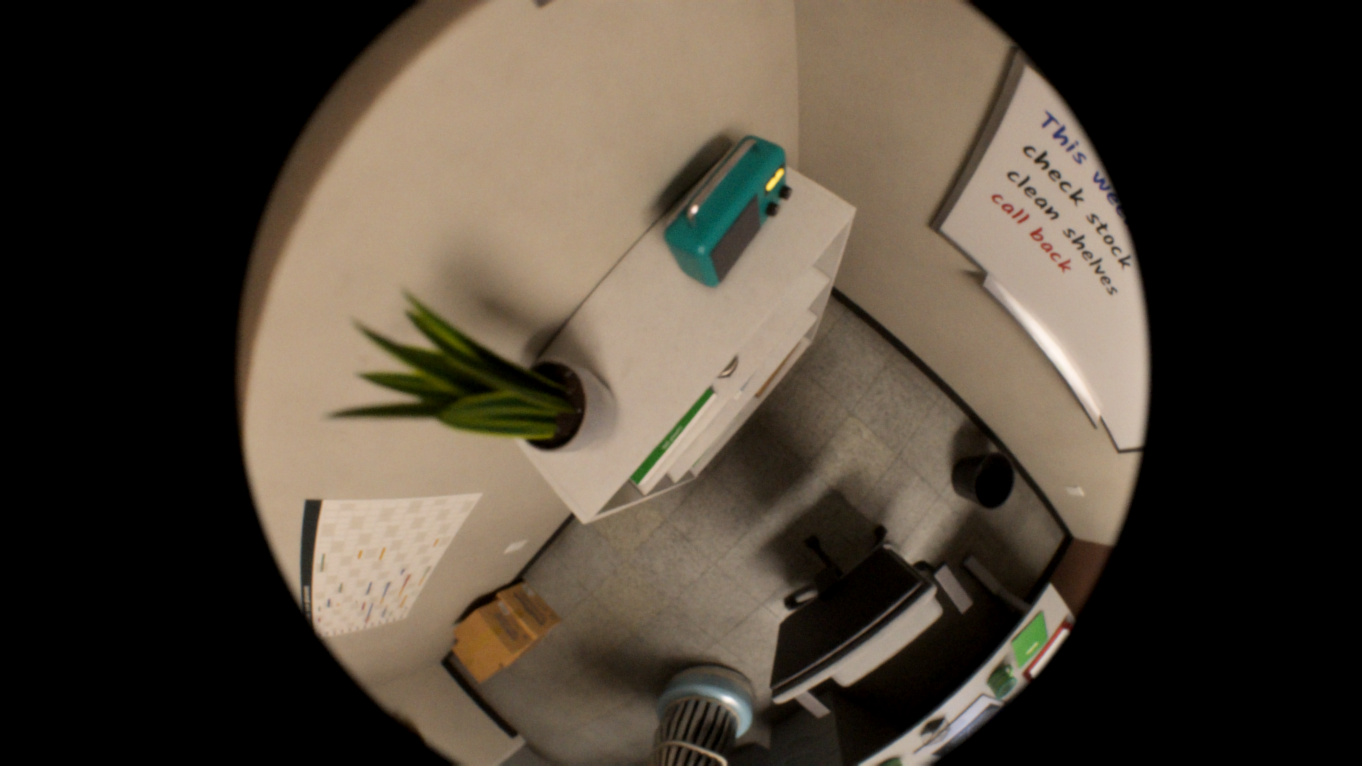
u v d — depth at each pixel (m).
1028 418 0.971
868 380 1.566
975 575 1.211
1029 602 1.033
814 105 0.741
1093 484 0.709
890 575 0.698
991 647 1.045
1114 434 0.506
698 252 0.531
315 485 0.363
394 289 0.369
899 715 1.117
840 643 0.577
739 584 1.510
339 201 0.228
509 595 1.519
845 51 0.515
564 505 1.493
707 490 1.628
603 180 0.549
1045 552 1.125
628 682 1.491
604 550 1.668
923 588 0.561
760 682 1.368
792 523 1.520
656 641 1.521
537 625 1.464
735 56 0.516
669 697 1.230
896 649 0.913
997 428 1.238
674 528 1.624
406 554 0.711
